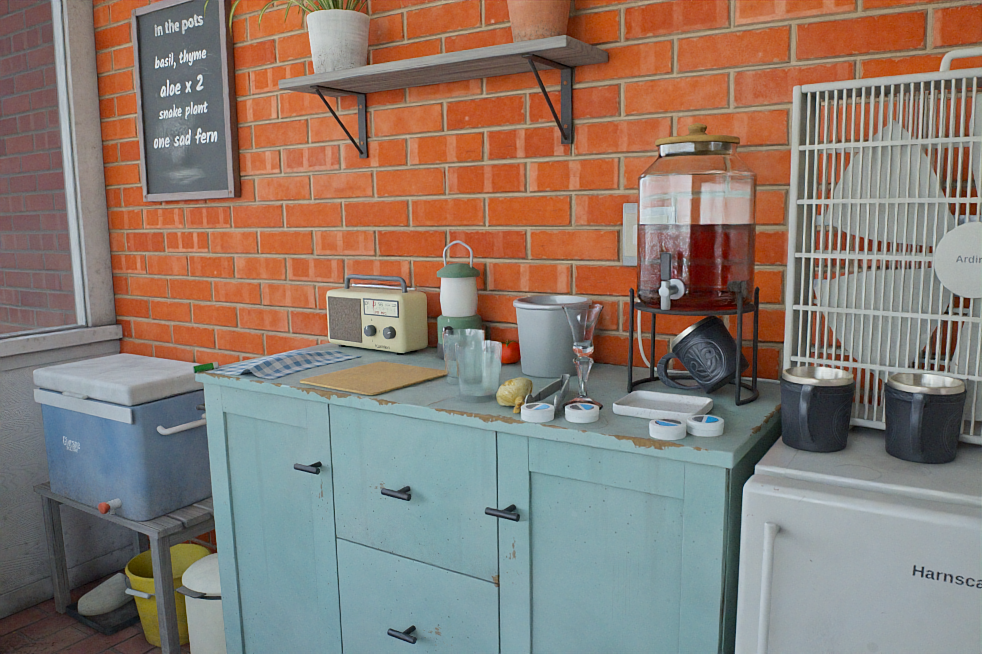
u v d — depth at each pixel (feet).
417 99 5.646
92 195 7.826
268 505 4.937
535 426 3.680
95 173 7.836
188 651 6.746
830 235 3.586
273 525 4.938
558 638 3.856
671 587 3.481
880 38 3.981
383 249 6.012
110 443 6.380
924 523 2.705
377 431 4.292
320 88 5.531
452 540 4.108
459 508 4.051
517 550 3.886
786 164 4.330
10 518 7.322
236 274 6.996
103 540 8.178
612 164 4.900
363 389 4.374
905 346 3.583
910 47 3.911
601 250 5.023
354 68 5.169
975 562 2.629
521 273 5.369
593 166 4.972
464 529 4.053
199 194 6.995
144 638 6.952
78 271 7.854
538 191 5.217
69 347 7.708
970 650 2.672
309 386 4.553
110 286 8.070
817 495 2.913
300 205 6.438
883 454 3.311
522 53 4.506
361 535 4.476
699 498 3.324
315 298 6.496
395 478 4.268
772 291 4.472
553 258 5.220
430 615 4.270
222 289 7.133
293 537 4.848
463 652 4.177
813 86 3.544
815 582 2.944
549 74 5.046
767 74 4.317
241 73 6.609
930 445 3.146
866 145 3.427
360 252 6.146
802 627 2.994
